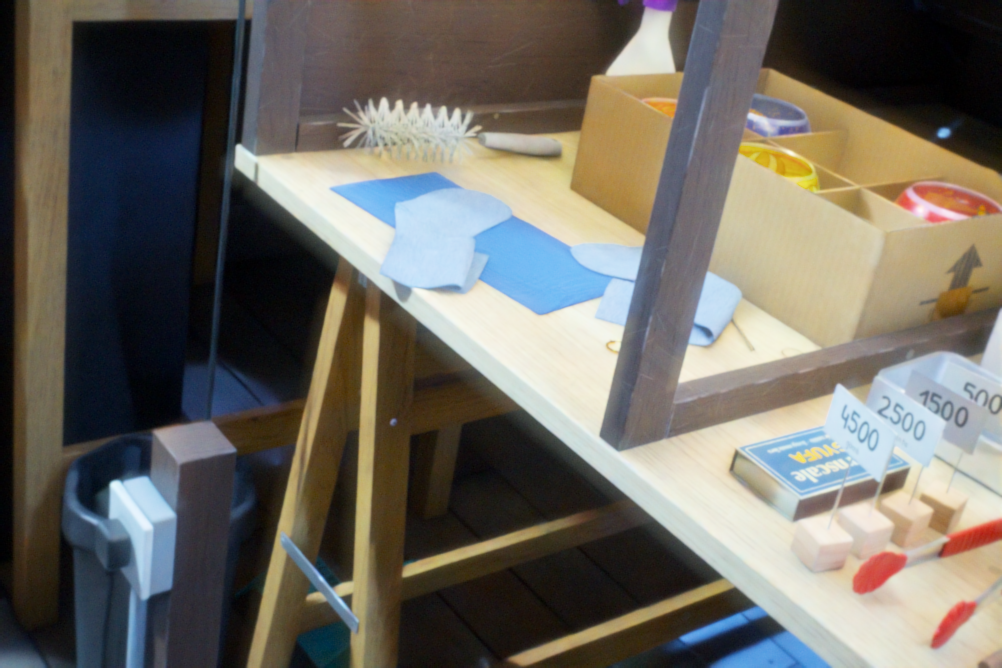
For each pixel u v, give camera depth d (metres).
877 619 0.783
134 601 1.357
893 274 1.061
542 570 2.074
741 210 1.144
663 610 1.636
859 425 0.784
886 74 1.817
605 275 1.146
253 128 1.243
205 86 2.526
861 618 0.781
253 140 1.246
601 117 1.268
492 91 1.416
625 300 1.107
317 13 1.246
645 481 0.875
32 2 1.387
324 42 1.265
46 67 1.428
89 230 1.715
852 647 0.756
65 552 1.915
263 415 1.840
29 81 1.424
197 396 2.343
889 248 1.040
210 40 2.481
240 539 1.580
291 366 2.492
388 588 1.328
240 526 1.567
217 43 2.492
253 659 1.553
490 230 1.189
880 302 1.069
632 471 0.884
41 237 1.514
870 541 0.829
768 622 2.059
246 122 1.252
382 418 1.255
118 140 1.681
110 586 1.308
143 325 1.830
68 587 1.851
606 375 0.991
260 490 2.131
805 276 1.099
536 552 1.751
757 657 1.980
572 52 1.458
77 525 1.514
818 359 1.009
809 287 1.097
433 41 1.340
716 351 1.060
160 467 1.291
